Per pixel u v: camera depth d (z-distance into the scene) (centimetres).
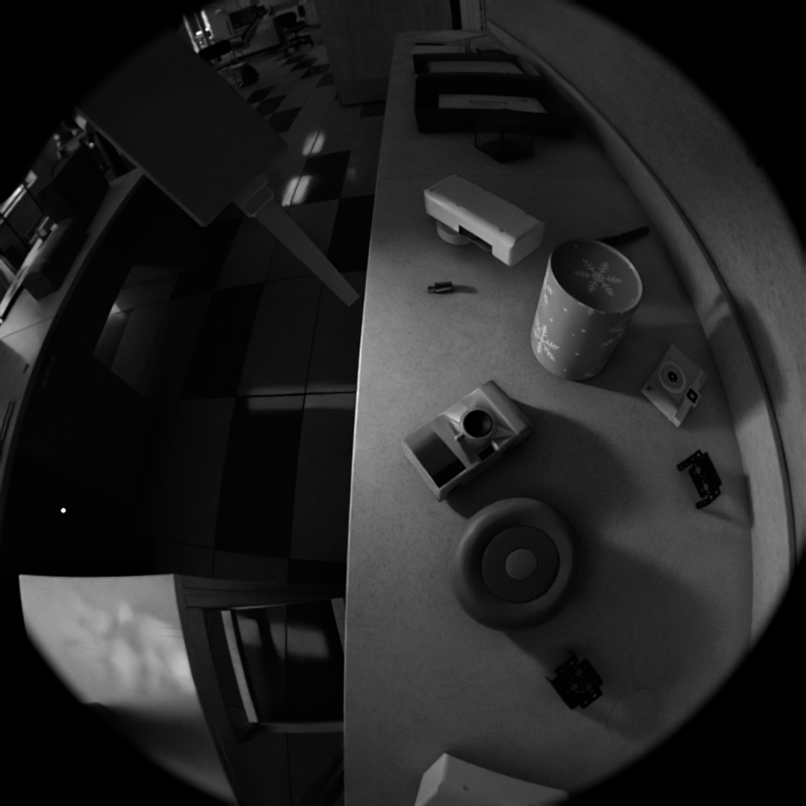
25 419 77.7
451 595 32.6
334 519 126.5
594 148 61.1
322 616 112.3
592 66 52.6
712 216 34.6
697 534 30.5
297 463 136.8
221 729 29.8
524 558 29.1
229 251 195.1
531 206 53.3
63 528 101.9
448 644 30.6
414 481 37.9
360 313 161.8
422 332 45.1
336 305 165.4
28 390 78.3
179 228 165.5
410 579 33.8
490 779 20.9
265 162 11.7
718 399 36.2
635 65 37.7
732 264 32.9
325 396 146.9
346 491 130.2
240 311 172.6
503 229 41.3
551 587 27.7
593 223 50.6
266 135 11.1
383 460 39.2
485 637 30.4
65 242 95.2
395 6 178.6
